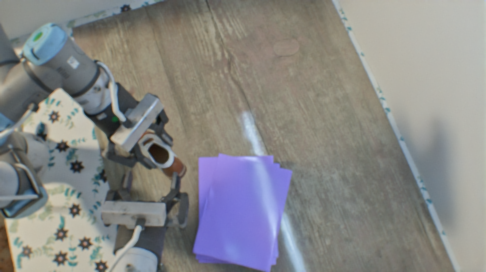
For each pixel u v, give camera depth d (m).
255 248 0.954
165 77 1.123
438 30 0.809
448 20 0.770
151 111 0.668
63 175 1.040
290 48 1.159
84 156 1.056
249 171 1.006
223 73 1.131
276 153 1.069
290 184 1.046
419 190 1.050
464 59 0.761
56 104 1.096
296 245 1.003
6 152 0.859
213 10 1.188
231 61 1.142
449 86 0.832
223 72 1.132
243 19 1.182
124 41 1.152
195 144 1.070
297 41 1.166
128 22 1.171
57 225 1.003
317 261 0.993
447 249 1.010
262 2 1.201
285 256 0.994
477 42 0.713
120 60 1.135
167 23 1.172
